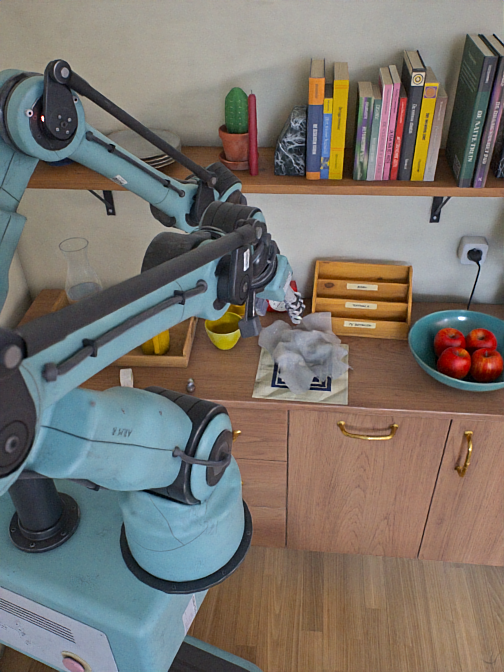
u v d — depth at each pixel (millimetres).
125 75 1451
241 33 1370
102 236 1732
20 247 1783
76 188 1392
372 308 1618
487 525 1651
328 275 1684
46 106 721
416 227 1618
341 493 1631
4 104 735
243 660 1533
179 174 1397
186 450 617
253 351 1588
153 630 695
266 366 1536
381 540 1742
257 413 1476
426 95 1225
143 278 403
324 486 1620
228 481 717
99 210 1681
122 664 753
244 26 1360
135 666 739
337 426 1476
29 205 1694
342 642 1797
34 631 811
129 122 809
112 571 739
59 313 333
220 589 1935
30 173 814
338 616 1858
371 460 1539
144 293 403
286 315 1711
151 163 1381
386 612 1864
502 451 1471
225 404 1451
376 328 1601
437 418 1426
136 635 686
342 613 1865
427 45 1348
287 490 1678
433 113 1245
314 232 1656
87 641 751
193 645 1562
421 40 1343
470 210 1574
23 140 734
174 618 750
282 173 1373
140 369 1542
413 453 1507
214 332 1618
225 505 693
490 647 1778
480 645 1783
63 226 1724
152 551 693
